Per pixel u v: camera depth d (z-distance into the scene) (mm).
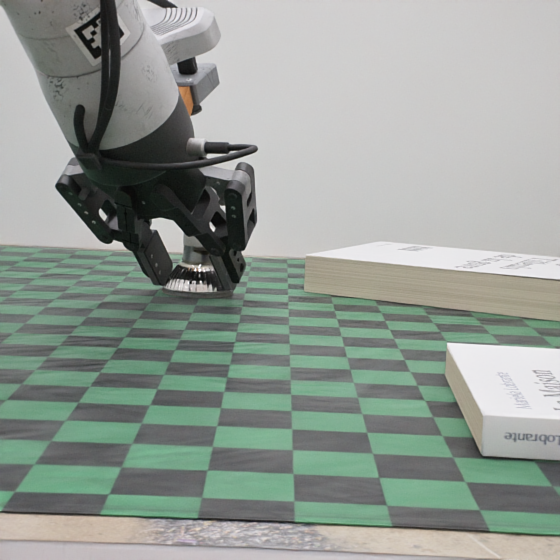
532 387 510
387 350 665
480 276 808
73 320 716
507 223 1082
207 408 518
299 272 978
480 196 1079
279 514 386
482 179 1077
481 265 849
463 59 1062
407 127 1070
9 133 1071
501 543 372
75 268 943
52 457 438
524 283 795
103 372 580
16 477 414
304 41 1060
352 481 424
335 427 496
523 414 462
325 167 1075
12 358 604
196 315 752
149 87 697
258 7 1056
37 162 1075
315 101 1067
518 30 1059
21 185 1077
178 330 698
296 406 529
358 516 388
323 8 1056
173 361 612
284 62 1062
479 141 1072
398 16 1057
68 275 903
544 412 467
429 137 1072
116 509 385
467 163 1075
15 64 1063
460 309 817
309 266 865
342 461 448
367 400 546
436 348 678
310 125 1070
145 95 697
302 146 1073
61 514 381
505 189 1078
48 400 522
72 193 796
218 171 755
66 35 657
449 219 1082
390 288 839
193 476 422
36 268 934
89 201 806
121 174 726
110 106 673
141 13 692
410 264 835
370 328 732
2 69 1063
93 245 1085
